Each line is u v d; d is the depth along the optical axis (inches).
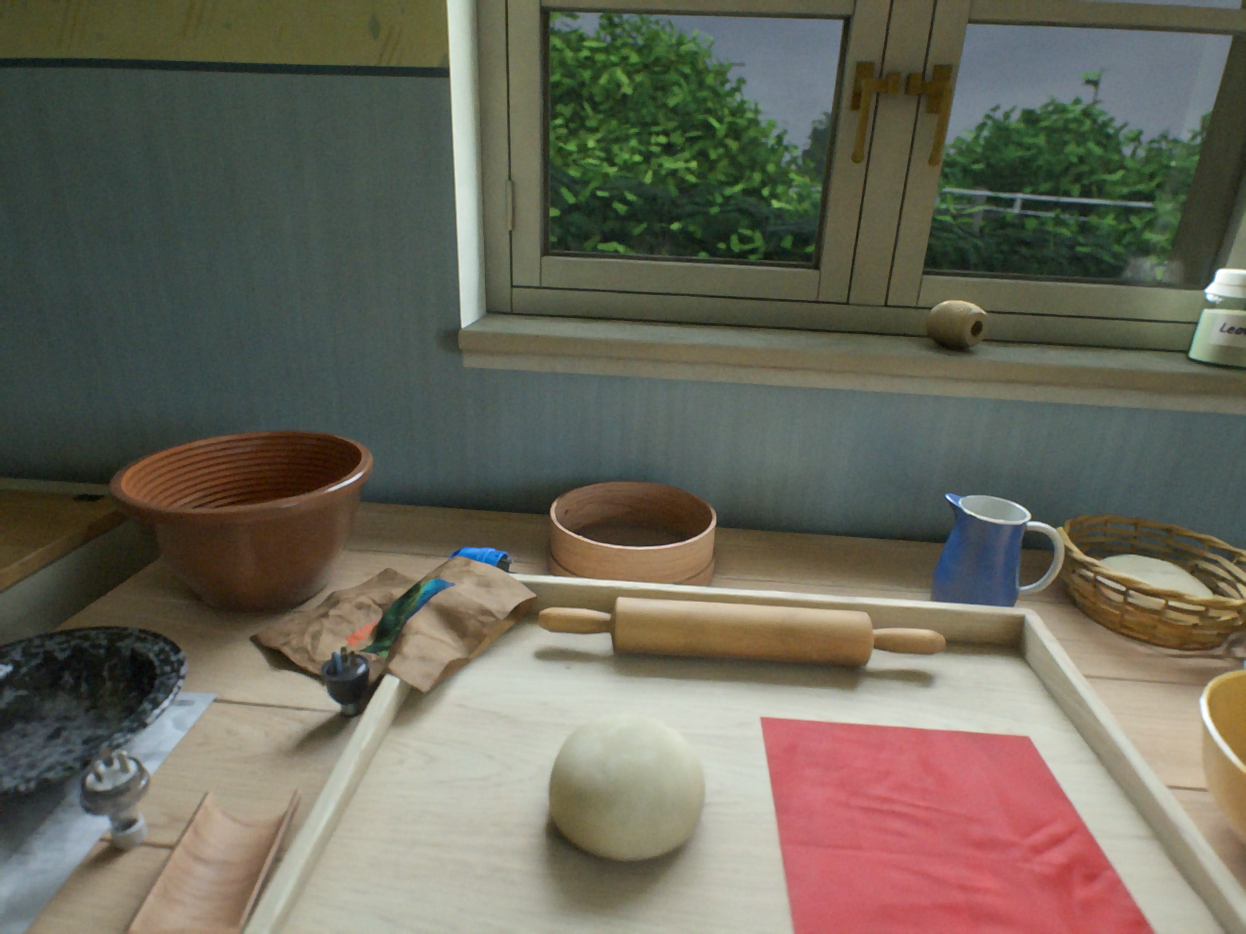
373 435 43.61
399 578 35.60
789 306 43.70
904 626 30.93
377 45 35.70
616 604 28.94
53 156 39.04
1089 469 40.61
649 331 41.35
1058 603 36.13
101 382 43.83
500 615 29.27
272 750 24.67
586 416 42.01
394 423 43.20
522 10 39.06
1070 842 21.34
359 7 35.14
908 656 30.00
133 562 43.60
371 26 35.41
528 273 44.30
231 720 25.96
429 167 37.64
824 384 40.17
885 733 25.49
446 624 28.81
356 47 35.81
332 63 36.18
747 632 28.24
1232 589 34.55
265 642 30.04
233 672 28.50
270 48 36.16
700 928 18.42
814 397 40.44
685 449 42.24
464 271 40.46
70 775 22.38
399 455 43.95
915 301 42.95
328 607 32.33
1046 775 23.87
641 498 41.62
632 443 42.38
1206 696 23.04
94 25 36.42
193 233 39.97
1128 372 37.38
